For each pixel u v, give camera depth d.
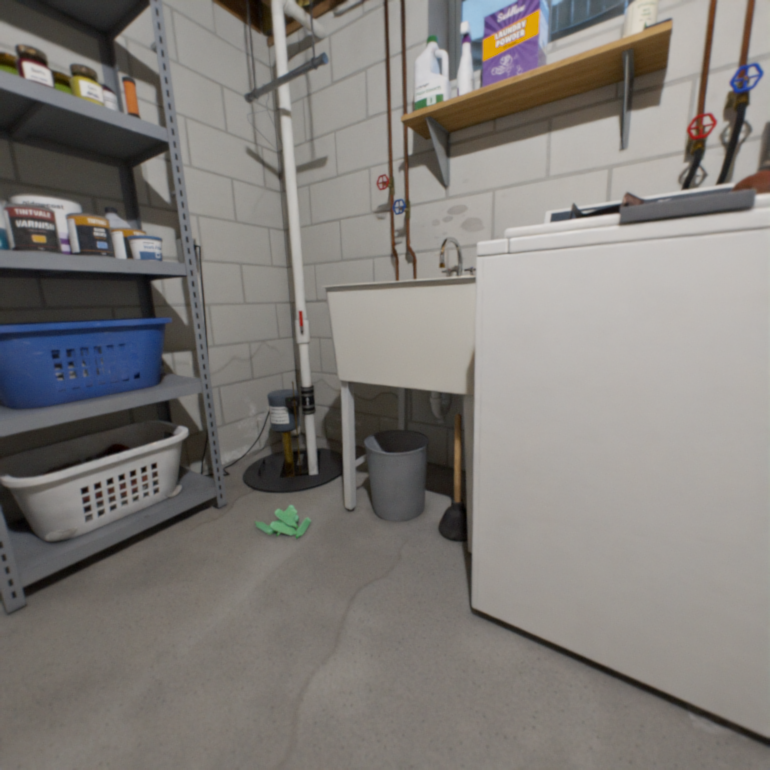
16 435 1.288
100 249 1.143
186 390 1.370
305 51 1.854
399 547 1.246
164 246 1.631
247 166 1.930
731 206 0.556
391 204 1.658
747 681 0.657
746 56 0.997
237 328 1.960
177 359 1.718
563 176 1.346
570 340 0.714
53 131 1.223
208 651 0.889
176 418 1.737
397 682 0.803
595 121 1.265
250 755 0.680
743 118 0.966
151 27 1.521
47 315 1.329
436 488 1.632
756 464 0.597
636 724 0.711
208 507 1.534
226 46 1.785
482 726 0.715
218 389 1.901
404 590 1.059
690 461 0.645
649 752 0.666
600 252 0.661
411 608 0.996
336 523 1.394
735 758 0.654
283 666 0.847
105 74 1.403
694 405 0.628
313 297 2.125
